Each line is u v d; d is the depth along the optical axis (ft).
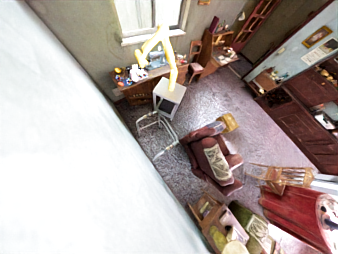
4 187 0.301
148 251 0.731
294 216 3.862
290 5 7.192
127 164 1.662
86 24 2.338
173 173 5.119
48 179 0.443
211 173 2.717
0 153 0.338
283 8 7.543
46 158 0.494
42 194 0.387
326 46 4.901
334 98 5.242
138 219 0.908
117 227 0.634
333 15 4.278
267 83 7.303
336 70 5.030
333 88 5.091
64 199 0.455
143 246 0.722
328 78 5.171
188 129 6.267
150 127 5.796
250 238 3.072
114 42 3.118
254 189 5.686
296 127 7.278
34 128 0.524
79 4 1.997
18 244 0.259
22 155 0.401
